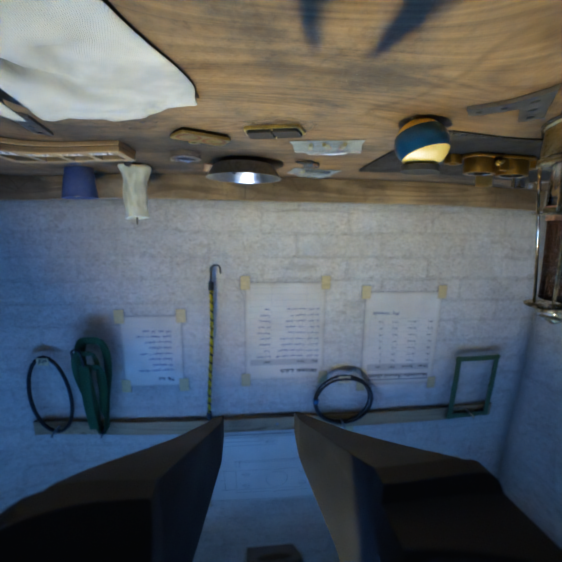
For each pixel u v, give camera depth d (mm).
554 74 241
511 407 1011
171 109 319
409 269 870
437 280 886
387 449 86
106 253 781
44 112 277
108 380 809
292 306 856
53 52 209
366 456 81
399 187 800
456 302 906
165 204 771
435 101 282
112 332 823
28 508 61
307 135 416
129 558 63
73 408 828
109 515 61
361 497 78
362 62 217
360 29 179
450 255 874
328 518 100
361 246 843
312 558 1064
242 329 858
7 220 737
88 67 222
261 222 803
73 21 181
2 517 61
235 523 997
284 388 908
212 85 262
